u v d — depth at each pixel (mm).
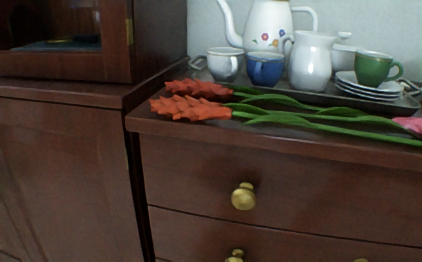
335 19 617
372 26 599
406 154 288
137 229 574
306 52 422
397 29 585
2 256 879
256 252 428
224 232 425
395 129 346
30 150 564
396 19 576
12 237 780
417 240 344
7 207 704
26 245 773
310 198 360
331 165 331
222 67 458
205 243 447
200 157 375
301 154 323
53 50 500
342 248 383
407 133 321
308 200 362
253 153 352
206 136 345
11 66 539
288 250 410
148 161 401
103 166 519
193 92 408
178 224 443
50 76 522
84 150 520
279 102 387
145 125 361
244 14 669
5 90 500
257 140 330
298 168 345
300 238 394
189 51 748
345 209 353
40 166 578
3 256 876
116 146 488
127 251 623
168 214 439
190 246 460
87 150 518
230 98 431
